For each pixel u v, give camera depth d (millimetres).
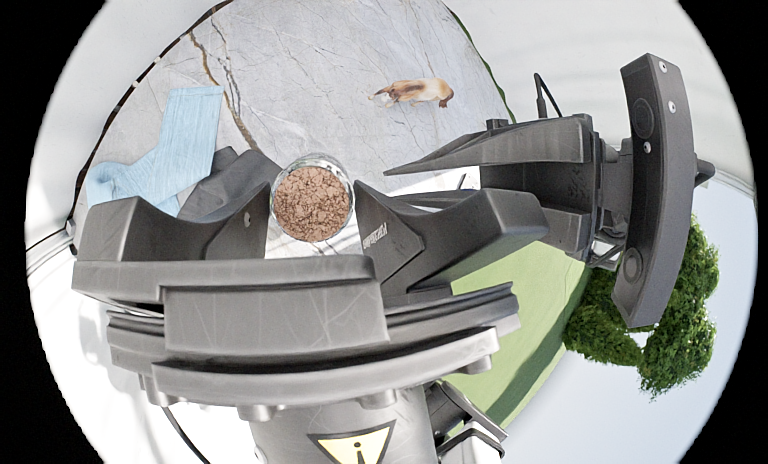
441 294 84
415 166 130
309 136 417
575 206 90
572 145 73
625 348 3797
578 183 85
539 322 3785
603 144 72
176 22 145
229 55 278
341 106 430
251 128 355
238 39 273
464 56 542
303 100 389
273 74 341
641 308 54
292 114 387
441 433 210
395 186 543
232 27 252
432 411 227
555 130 78
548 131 81
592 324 5116
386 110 481
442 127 567
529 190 121
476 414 208
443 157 120
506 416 6324
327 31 358
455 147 155
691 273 3082
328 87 405
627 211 70
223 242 57
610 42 218
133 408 109
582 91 411
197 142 300
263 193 108
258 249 100
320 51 369
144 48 122
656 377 2746
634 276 60
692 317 2218
